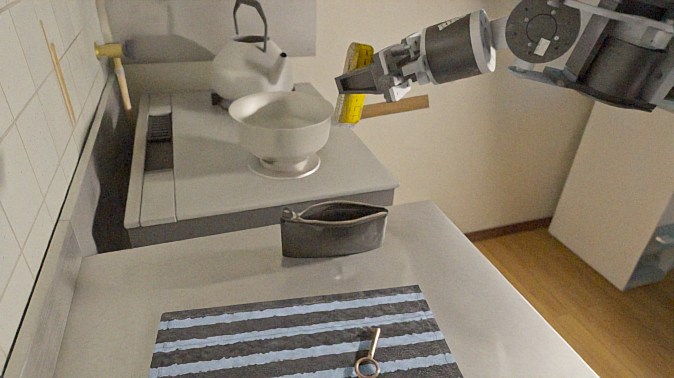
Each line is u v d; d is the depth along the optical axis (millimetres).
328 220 595
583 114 1772
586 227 1797
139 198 696
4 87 453
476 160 1703
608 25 357
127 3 1051
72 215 562
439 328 495
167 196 703
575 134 1816
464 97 1530
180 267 570
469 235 1908
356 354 460
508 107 1620
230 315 499
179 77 1179
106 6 1040
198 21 1122
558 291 1695
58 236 521
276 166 779
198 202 692
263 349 461
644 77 366
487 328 503
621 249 1659
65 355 450
